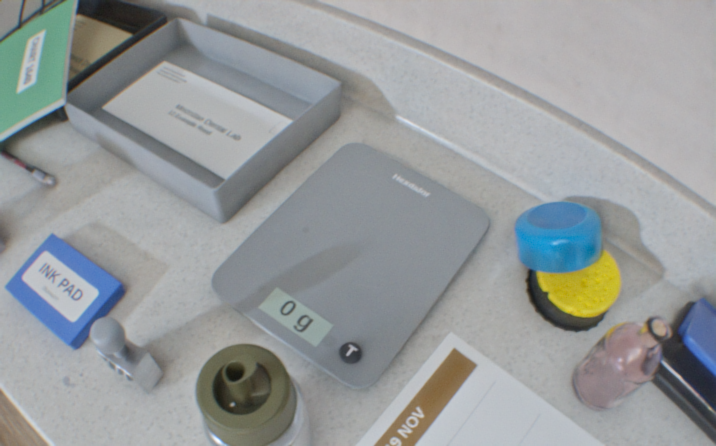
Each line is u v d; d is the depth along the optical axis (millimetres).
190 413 420
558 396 446
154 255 484
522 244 468
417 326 449
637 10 339
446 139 565
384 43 508
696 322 411
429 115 553
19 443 1248
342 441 419
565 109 465
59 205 506
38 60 528
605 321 482
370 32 506
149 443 406
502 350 462
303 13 532
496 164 550
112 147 523
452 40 479
